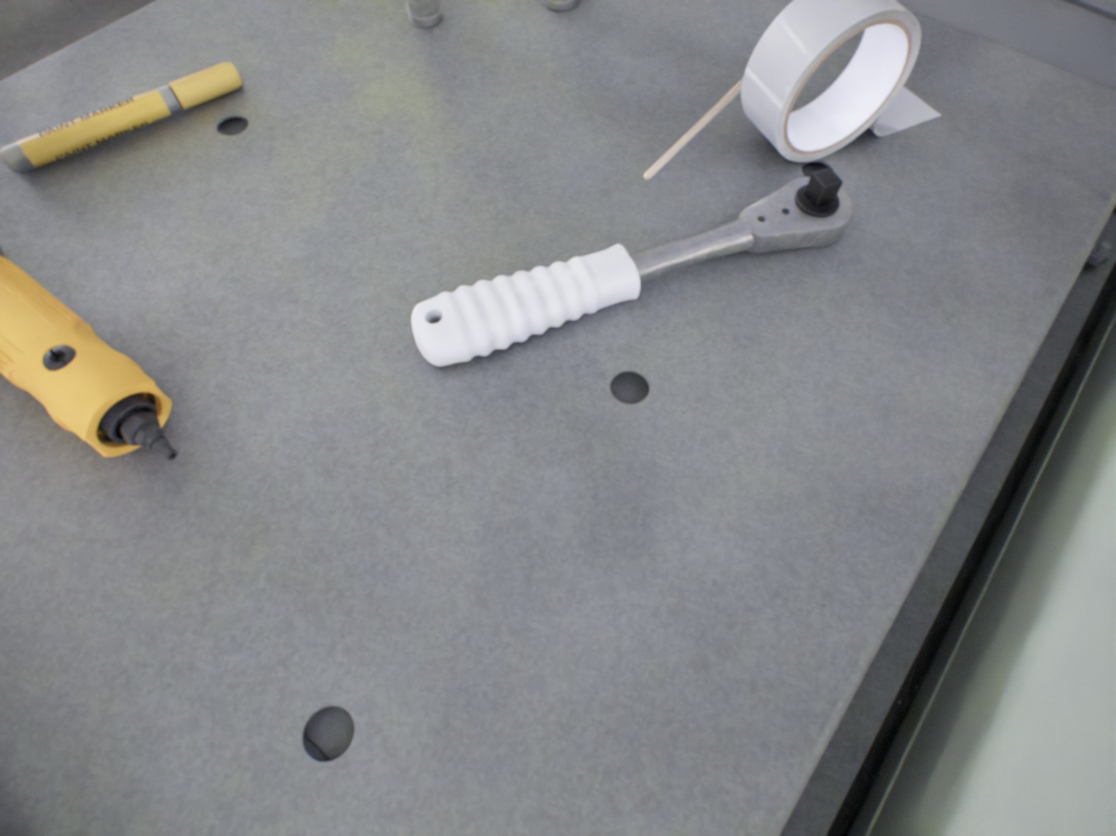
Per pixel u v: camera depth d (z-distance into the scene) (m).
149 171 0.419
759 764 0.266
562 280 0.351
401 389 0.346
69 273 0.379
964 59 0.490
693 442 0.335
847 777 0.336
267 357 0.354
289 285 0.378
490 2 0.513
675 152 0.400
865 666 0.287
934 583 0.384
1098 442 0.370
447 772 0.263
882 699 0.354
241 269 0.383
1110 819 0.266
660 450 0.332
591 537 0.310
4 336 0.306
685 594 0.298
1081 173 0.434
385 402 0.343
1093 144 0.448
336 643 0.285
